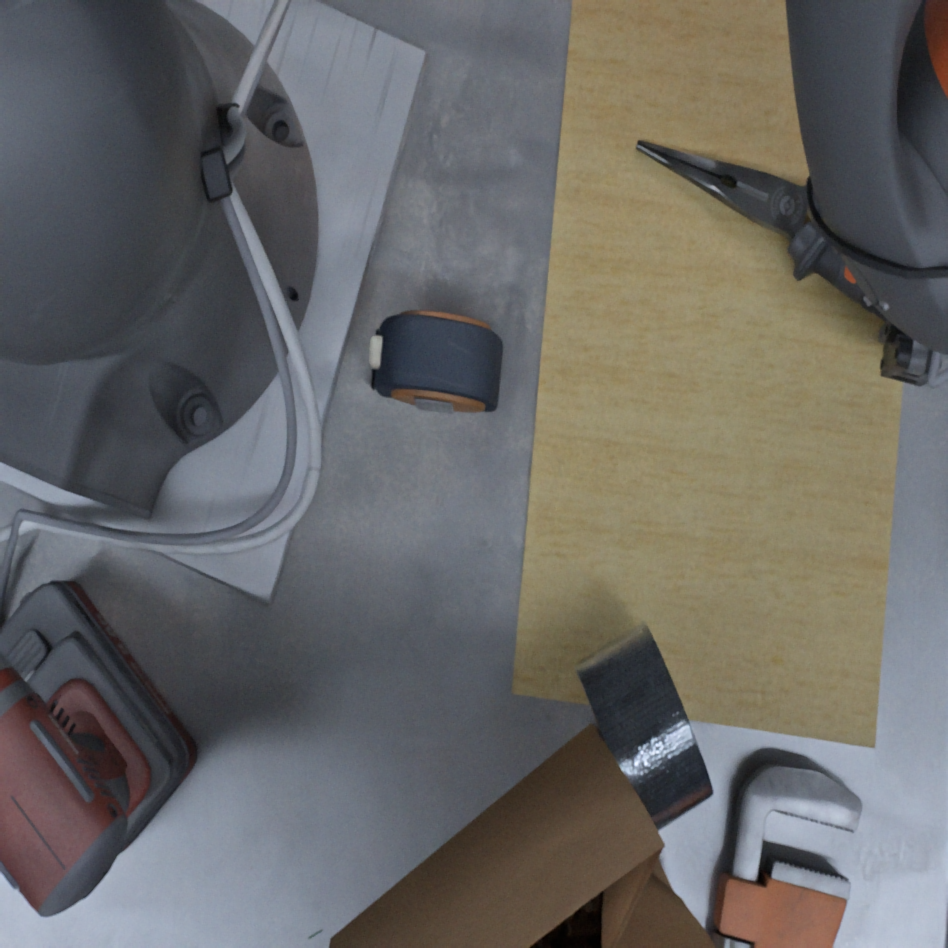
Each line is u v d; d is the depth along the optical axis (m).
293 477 1.075
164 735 1.023
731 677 1.080
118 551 1.087
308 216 1.063
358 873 1.076
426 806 1.078
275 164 1.019
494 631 1.084
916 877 1.076
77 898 0.848
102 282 0.704
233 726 1.081
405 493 1.088
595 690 0.999
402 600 1.085
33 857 0.837
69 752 0.858
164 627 1.084
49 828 0.837
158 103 0.696
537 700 1.082
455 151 1.099
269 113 1.075
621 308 1.092
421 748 1.080
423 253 1.096
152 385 0.990
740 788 1.079
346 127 1.086
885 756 1.080
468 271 1.096
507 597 1.085
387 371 1.030
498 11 1.104
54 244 0.677
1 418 0.924
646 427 1.088
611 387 1.089
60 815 0.838
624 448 1.087
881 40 0.701
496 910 0.844
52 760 0.846
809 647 1.081
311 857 1.077
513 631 1.084
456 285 1.095
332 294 1.081
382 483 1.089
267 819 1.078
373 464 1.089
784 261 1.093
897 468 1.089
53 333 0.714
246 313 1.008
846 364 1.090
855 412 1.088
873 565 1.083
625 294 1.092
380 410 1.091
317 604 1.085
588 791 0.929
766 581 1.083
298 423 1.076
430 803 1.079
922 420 1.090
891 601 1.085
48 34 0.654
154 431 1.025
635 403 1.089
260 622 1.084
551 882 0.817
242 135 0.832
